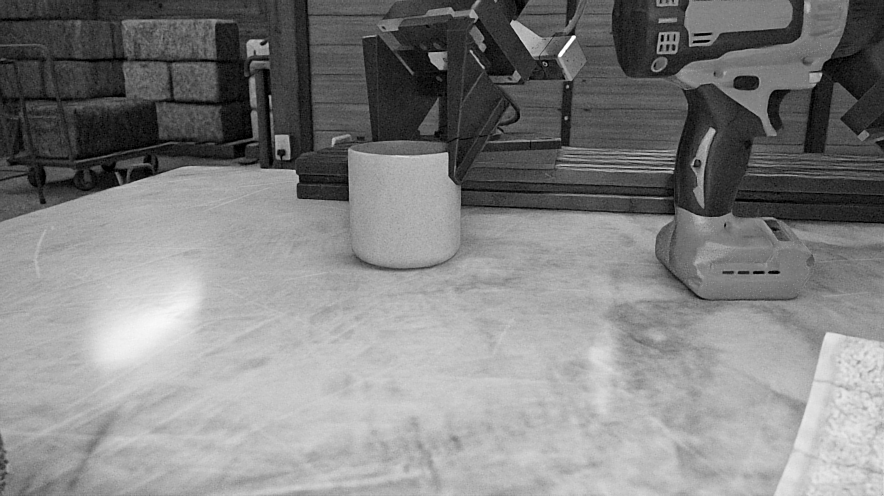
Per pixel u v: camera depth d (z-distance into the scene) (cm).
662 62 42.3
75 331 39.1
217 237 58.4
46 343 37.5
